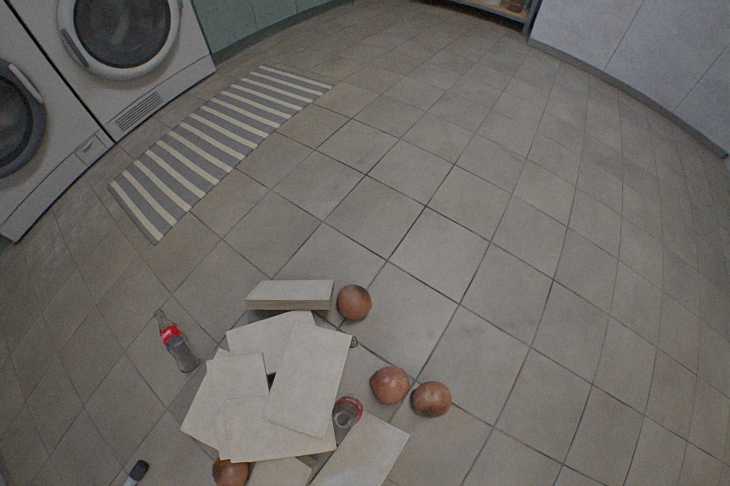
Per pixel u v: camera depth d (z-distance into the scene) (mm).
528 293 611
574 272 634
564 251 665
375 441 428
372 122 906
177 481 404
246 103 978
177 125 932
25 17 392
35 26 431
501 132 896
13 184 588
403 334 572
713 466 338
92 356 517
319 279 633
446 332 572
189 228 703
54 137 662
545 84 1109
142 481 392
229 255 662
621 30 935
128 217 726
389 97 987
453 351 552
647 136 970
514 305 597
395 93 999
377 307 601
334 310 598
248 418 377
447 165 808
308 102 961
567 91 1095
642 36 882
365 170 795
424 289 621
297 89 1013
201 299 605
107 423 443
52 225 719
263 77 1076
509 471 424
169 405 483
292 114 925
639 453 400
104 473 386
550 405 483
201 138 883
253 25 1131
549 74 1171
